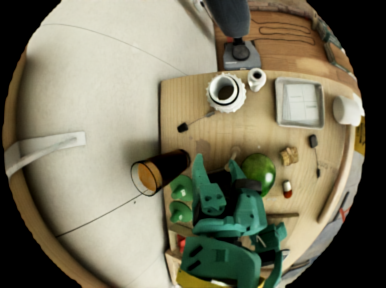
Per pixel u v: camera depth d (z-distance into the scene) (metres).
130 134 0.280
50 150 0.086
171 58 0.394
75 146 0.164
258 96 0.223
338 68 0.324
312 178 0.168
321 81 0.135
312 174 0.169
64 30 0.088
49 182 0.111
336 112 0.113
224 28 0.524
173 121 0.332
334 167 0.130
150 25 0.276
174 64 0.414
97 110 0.200
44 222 0.072
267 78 0.206
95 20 0.135
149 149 0.342
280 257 0.090
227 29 0.525
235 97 0.194
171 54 0.391
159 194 0.389
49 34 0.061
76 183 0.161
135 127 0.293
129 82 0.260
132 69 0.260
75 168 0.162
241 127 0.250
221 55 0.935
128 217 0.268
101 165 0.213
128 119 0.272
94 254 0.149
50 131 0.119
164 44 0.349
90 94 0.181
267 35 0.684
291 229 0.176
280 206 0.211
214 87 0.219
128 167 0.278
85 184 0.177
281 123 0.201
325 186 0.143
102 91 0.203
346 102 0.074
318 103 0.148
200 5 0.528
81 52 0.141
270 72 0.199
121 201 0.254
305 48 0.519
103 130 0.216
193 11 0.519
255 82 0.161
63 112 0.139
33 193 0.075
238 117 0.250
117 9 0.165
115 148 0.244
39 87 0.088
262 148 0.231
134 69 0.266
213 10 0.389
